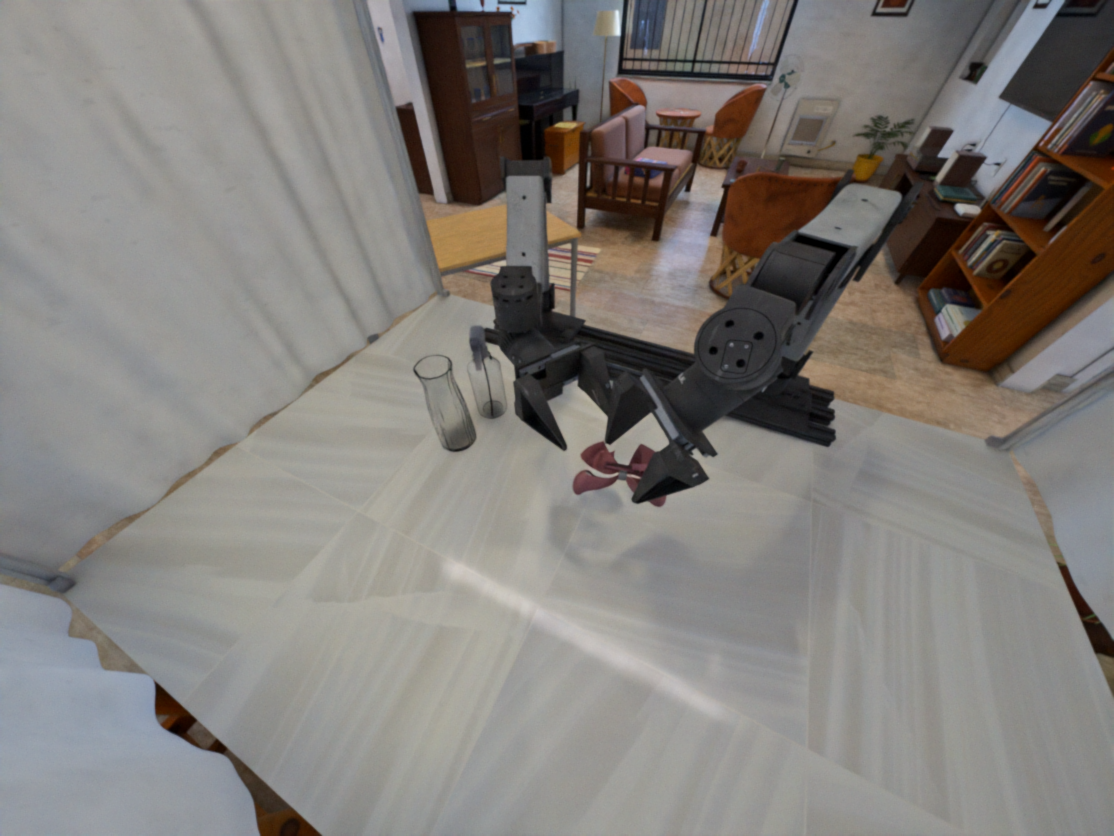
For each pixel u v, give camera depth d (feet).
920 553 1.984
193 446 2.335
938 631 1.734
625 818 1.337
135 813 1.027
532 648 1.698
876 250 1.425
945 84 13.563
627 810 1.350
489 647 1.701
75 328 1.740
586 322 8.488
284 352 2.654
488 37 11.250
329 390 2.868
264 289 2.431
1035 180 6.512
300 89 2.240
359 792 1.385
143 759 1.226
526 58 13.650
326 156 2.497
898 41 13.390
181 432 2.260
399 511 2.168
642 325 8.397
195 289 2.059
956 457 2.409
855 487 2.261
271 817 1.912
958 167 9.080
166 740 1.425
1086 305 5.868
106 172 1.641
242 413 2.533
